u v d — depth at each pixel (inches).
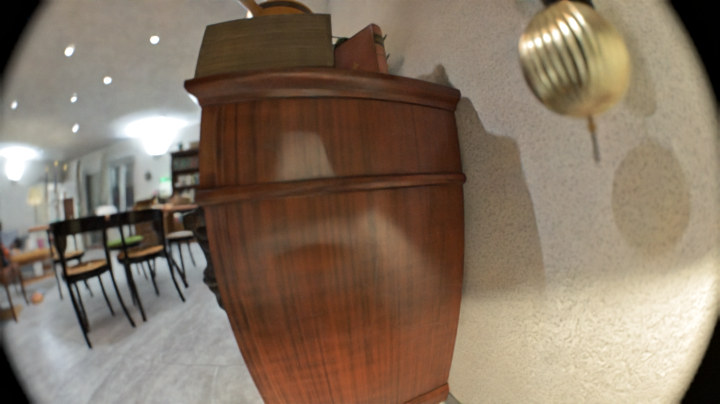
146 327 31.95
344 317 14.36
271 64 11.27
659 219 2.80
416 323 16.36
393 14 22.48
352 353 14.75
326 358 14.12
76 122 54.19
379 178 14.15
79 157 96.88
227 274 11.85
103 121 76.55
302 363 13.57
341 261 14.07
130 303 40.47
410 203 15.39
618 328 4.32
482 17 10.82
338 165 13.66
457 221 16.91
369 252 14.63
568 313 8.14
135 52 44.22
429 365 17.45
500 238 14.31
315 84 12.19
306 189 12.74
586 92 3.48
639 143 3.60
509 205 13.30
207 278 11.82
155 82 73.23
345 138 13.69
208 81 9.66
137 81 63.62
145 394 14.10
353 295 14.47
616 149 5.11
